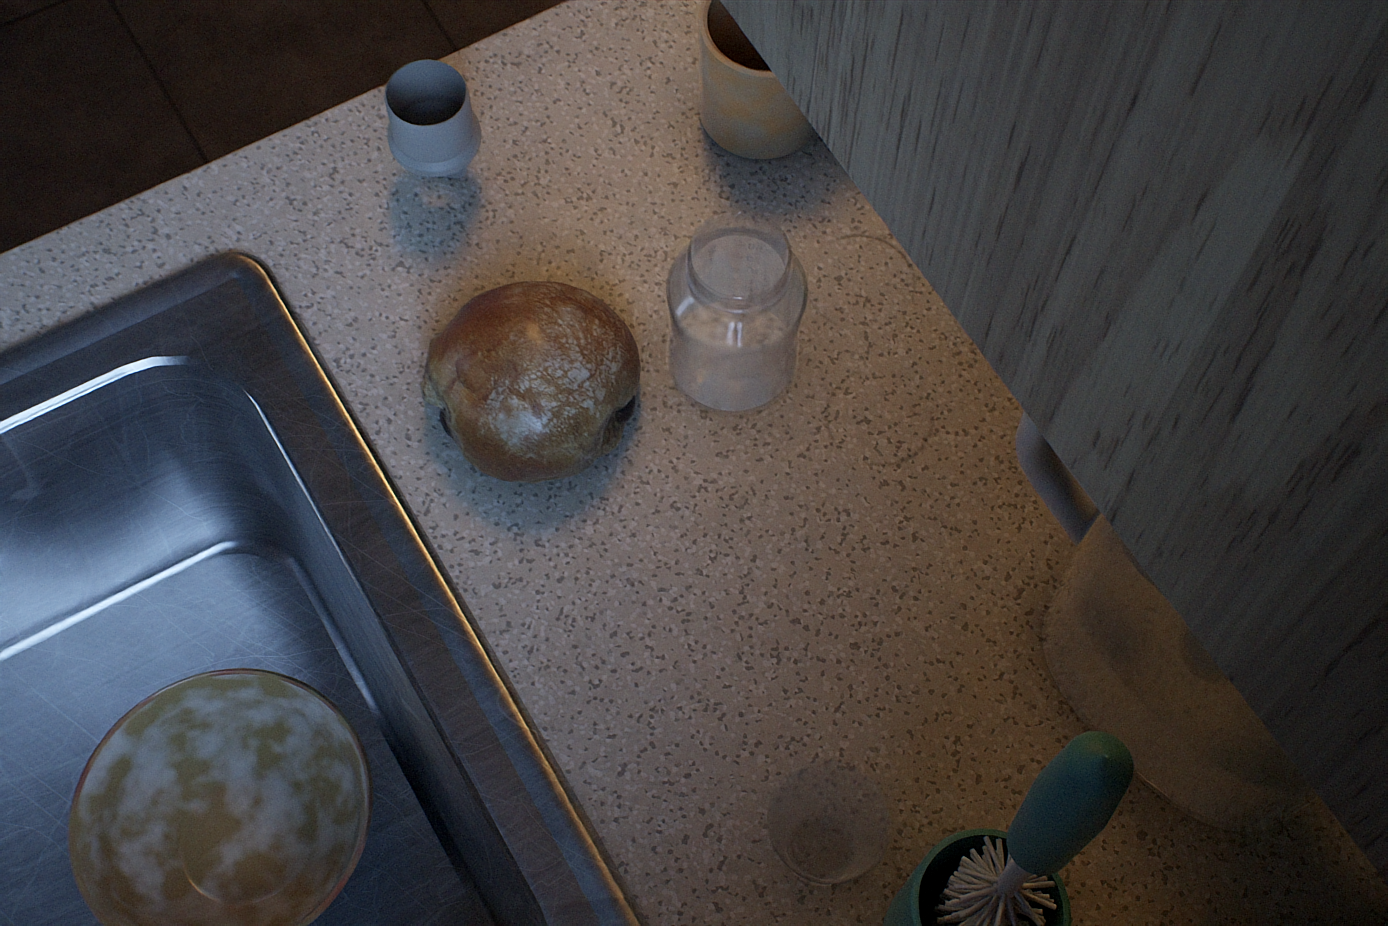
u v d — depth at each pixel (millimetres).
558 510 896
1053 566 886
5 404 914
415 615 870
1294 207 263
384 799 1029
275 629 1070
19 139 2072
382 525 889
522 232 962
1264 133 261
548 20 1018
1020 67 312
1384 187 244
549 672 861
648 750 846
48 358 925
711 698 857
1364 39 234
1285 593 317
